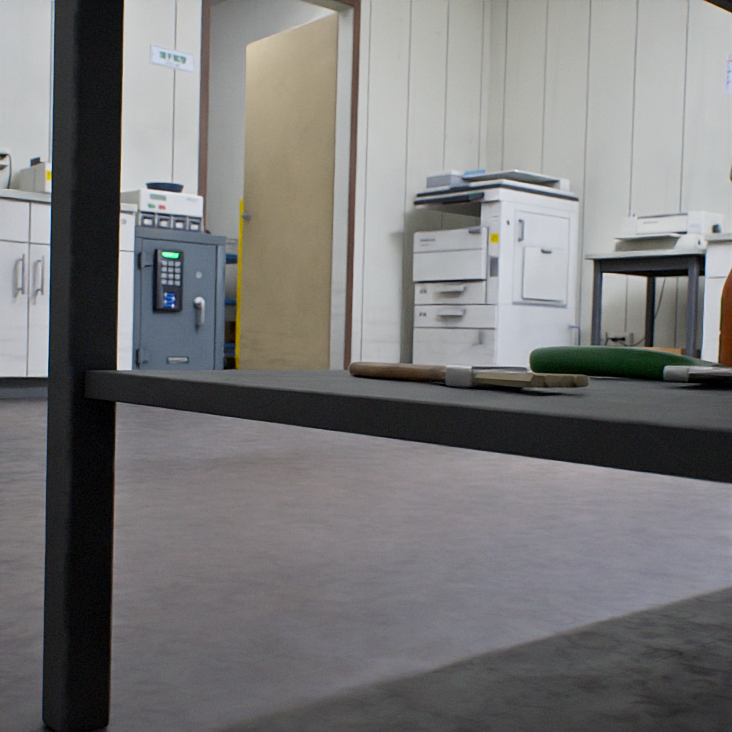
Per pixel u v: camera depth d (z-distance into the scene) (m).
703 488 1.919
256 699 0.741
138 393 0.604
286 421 0.497
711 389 0.625
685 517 1.586
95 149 0.655
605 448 0.359
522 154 6.020
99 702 0.675
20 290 3.823
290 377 0.628
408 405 0.433
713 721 0.722
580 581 1.138
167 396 0.580
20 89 4.290
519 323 5.320
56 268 0.664
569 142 5.766
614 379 0.759
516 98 6.053
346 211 5.524
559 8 5.816
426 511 1.574
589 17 5.662
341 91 5.552
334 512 1.542
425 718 0.713
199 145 4.872
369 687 0.773
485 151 6.224
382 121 5.653
